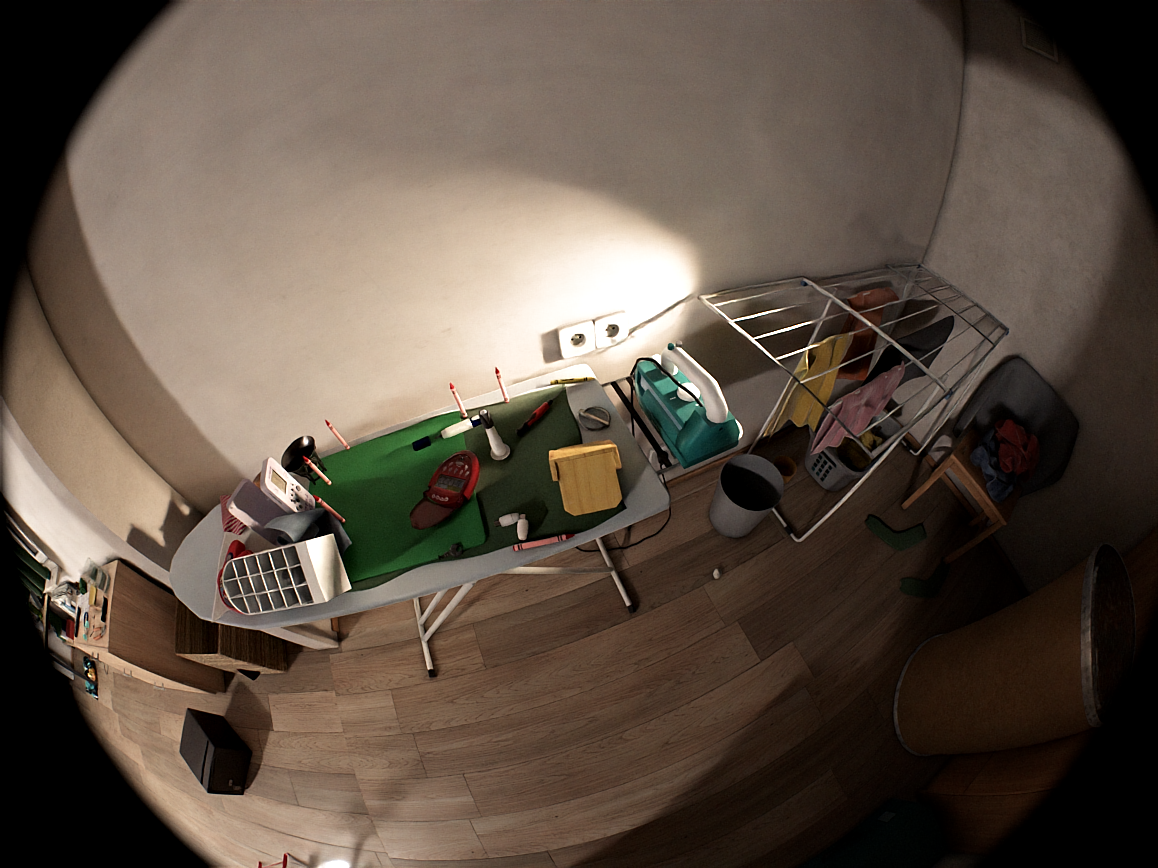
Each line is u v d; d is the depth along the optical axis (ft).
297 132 0.957
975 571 3.228
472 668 3.390
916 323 4.411
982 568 3.210
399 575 1.500
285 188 1.123
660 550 4.391
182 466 1.666
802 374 2.221
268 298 1.451
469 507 1.759
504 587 4.128
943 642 2.355
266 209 1.133
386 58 0.908
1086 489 1.520
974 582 3.116
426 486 1.854
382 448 2.058
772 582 3.919
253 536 1.584
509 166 1.607
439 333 2.162
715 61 1.407
